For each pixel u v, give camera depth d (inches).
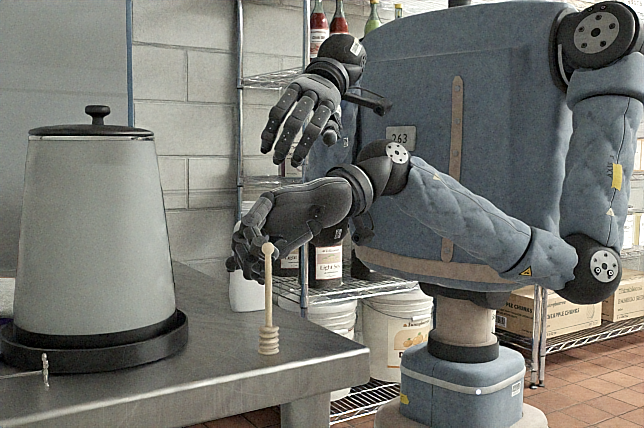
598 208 32.36
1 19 47.91
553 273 31.67
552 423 97.97
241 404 22.98
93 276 22.92
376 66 43.44
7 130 48.79
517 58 37.22
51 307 22.85
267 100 102.63
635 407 104.31
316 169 39.77
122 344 23.40
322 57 34.68
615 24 33.98
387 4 113.61
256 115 101.82
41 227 23.04
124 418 20.72
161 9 92.25
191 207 97.36
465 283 39.35
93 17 51.39
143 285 23.95
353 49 36.04
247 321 29.53
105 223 23.06
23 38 48.82
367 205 29.54
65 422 19.73
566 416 100.56
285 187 27.92
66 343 22.84
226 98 98.83
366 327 103.57
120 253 23.30
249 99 100.92
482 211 31.31
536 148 37.42
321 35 85.64
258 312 31.13
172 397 21.54
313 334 27.61
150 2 91.32
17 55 48.70
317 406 25.93
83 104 51.57
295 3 103.77
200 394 22.08
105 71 52.25
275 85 103.15
